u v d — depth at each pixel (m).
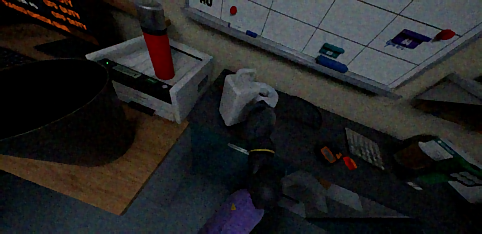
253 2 0.525
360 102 0.690
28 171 0.431
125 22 0.784
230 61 0.748
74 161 0.387
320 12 0.488
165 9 0.663
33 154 0.300
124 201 0.436
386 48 0.505
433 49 0.475
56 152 0.324
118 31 0.844
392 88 0.590
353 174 0.535
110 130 0.408
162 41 0.450
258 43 0.556
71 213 0.869
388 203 0.495
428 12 0.423
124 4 0.650
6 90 0.329
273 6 0.515
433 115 0.604
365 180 0.532
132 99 0.605
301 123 0.649
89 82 0.437
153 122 0.627
